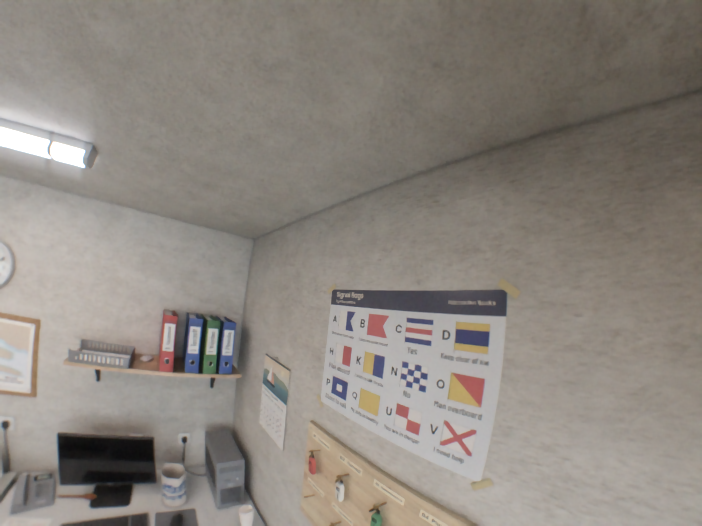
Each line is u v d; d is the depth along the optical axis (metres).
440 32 0.264
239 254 1.698
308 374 0.909
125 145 0.595
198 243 1.519
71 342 0.950
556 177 0.379
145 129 0.527
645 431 0.184
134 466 0.870
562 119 0.347
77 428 0.874
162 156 0.674
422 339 0.566
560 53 0.229
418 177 0.679
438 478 0.424
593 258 0.310
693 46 0.126
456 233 0.553
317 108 0.469
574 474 0.238
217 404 1.474
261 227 1.451
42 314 0.858
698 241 0.177
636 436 0.191
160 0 0.212
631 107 0.252
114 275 1.162
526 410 0.342
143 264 1.283
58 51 0.242
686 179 0.191
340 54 0.332
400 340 0.617
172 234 1.411
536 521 0.247
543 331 0.360
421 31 0.269
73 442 0.713
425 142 0.534
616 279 0.274
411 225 0.669
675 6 0.105
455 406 0.455
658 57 0.161
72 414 0.875
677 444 0.147
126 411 1.089
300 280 1.100
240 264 1.698
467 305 0.496
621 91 0.236
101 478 0.744
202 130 0.550
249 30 0.286
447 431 0.449
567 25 0.188
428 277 0.594
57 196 0.942
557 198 0.375
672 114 0.201
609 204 0.294
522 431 0.334
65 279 0.966
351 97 0.429
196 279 1.494
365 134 0.540
